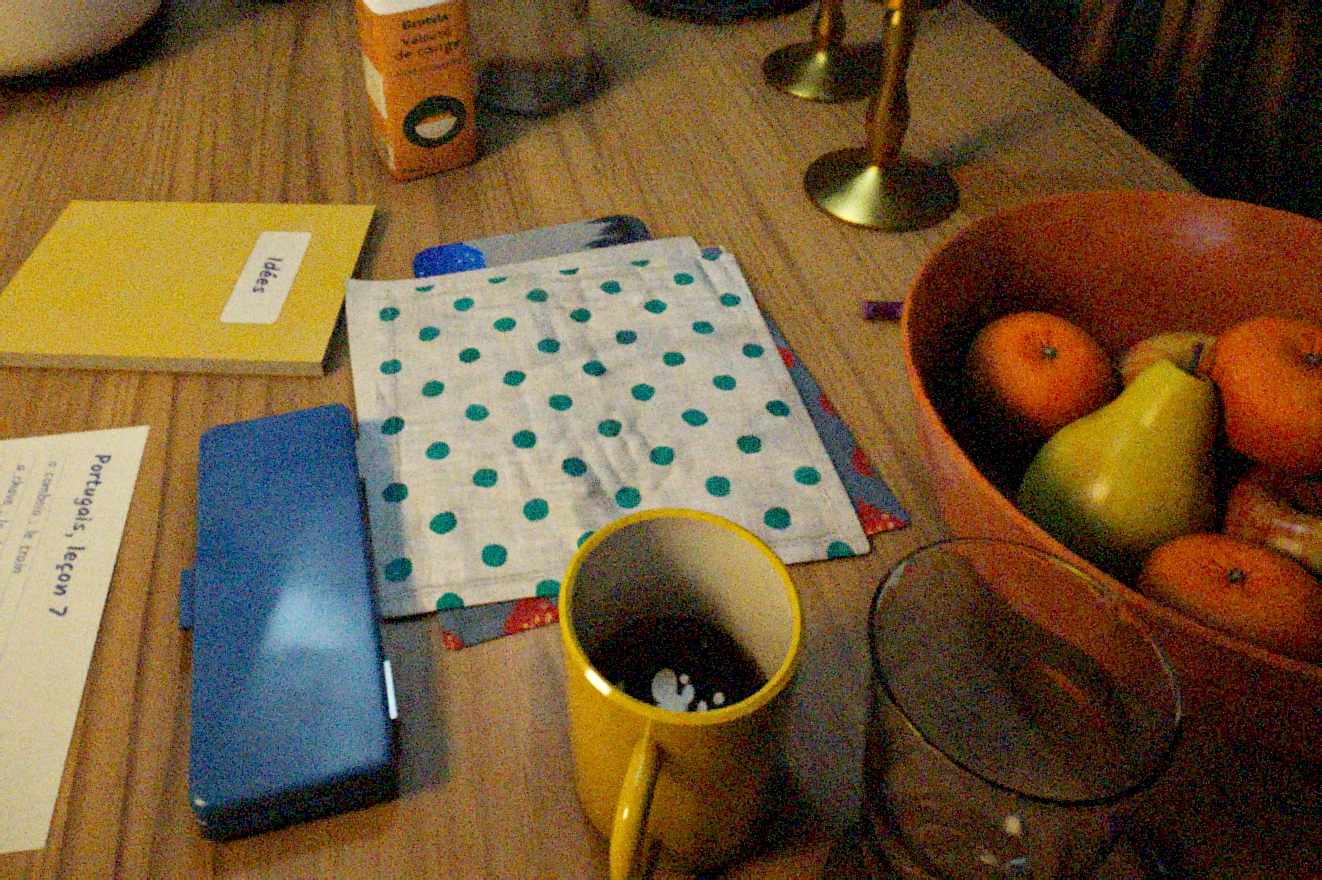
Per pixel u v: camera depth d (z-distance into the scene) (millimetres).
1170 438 429
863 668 454
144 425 590
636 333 624
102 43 891
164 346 626
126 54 970
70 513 541
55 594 502
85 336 637
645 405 577
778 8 985
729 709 343
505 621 479
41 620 491
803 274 670
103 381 620
